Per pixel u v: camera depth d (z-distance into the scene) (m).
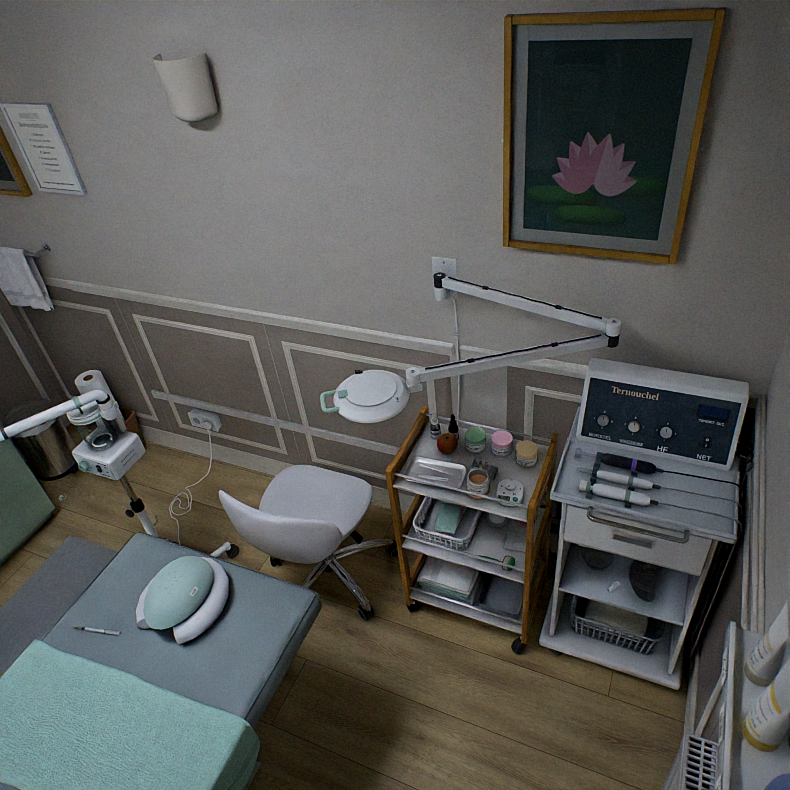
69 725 1.565
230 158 2.071
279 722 2.220
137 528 2.961
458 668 2.302
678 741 2.047
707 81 1.396
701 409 1.754
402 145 1.805
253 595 1.801
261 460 3.094
